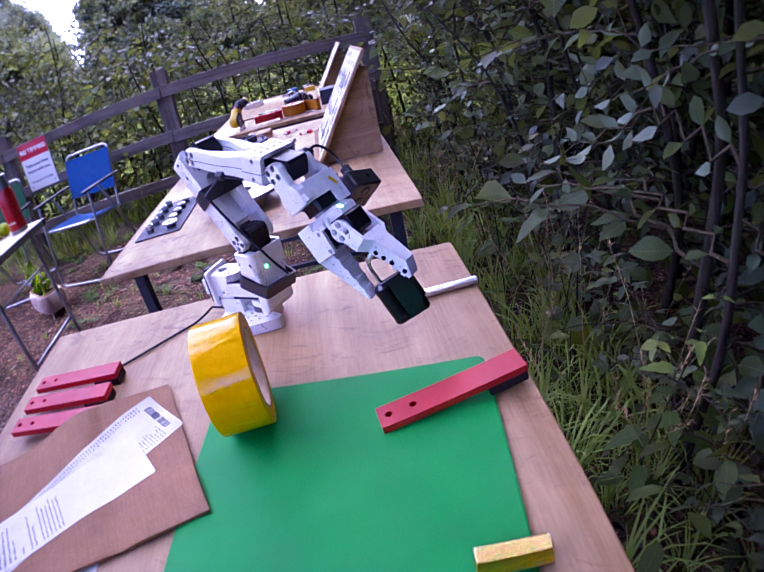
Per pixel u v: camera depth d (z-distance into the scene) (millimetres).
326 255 510
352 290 689
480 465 389
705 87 1061
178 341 663
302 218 977
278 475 420
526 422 423
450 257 715
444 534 339
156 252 999
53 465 464
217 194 566
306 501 390
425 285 661
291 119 2138
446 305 610
